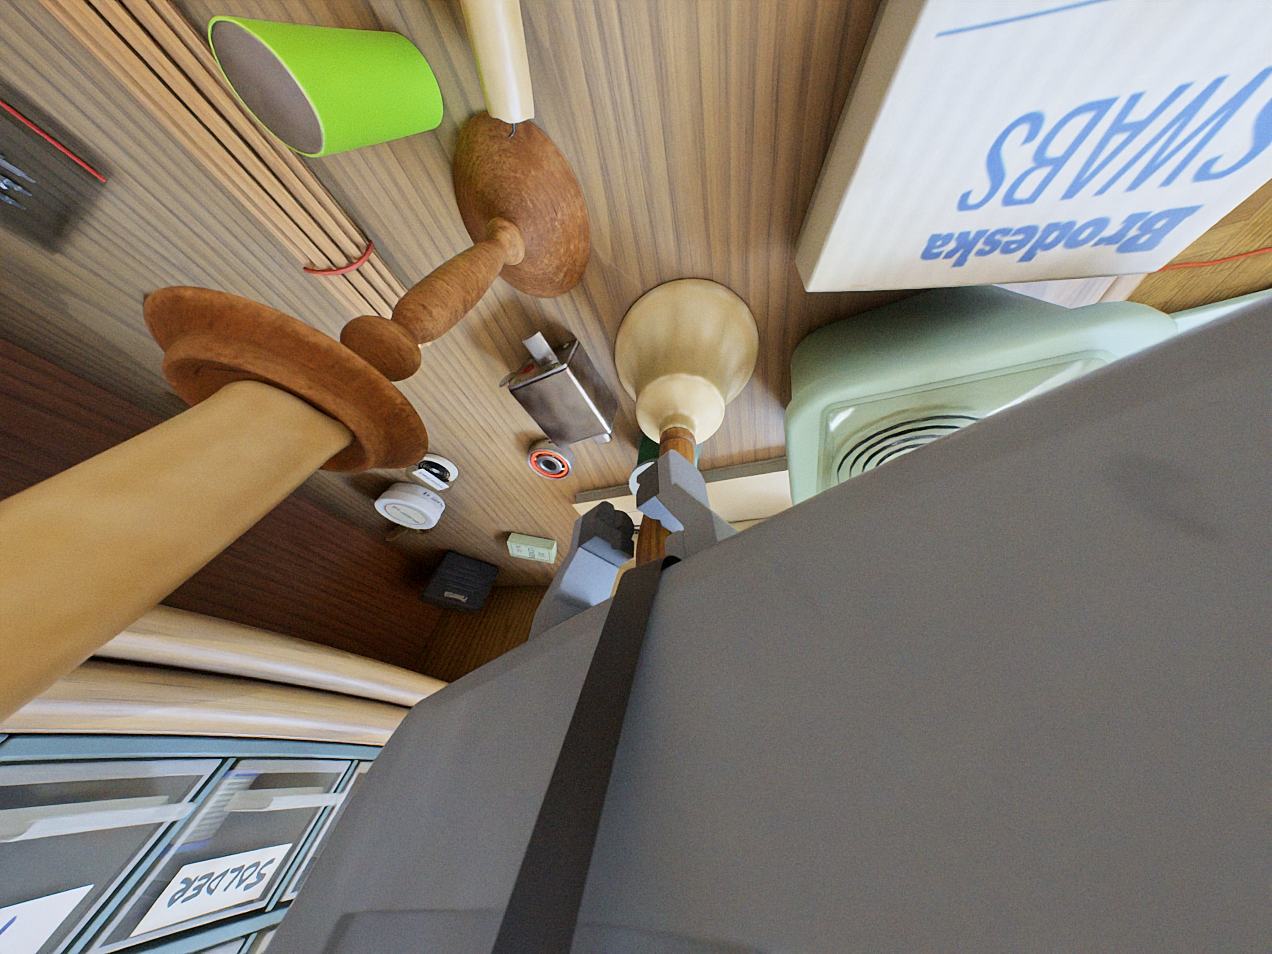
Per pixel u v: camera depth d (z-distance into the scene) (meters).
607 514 0.118
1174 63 0.097
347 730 0.172
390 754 0.111
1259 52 0.096
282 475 0.065
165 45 0.134
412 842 0.079
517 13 0.114
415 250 0.181
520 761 0.066
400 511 0.342
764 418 0.225
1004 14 0.092
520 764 0.065
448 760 0.085
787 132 0.135
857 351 0.147
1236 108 0.101
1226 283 0.741
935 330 0.138
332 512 0.407
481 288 0.121
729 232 0.156
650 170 0.145
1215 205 0.112
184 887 0.154
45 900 0.133
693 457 0.143
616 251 0.166
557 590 0.106
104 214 0.199
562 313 0.191
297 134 0.104
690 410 0.155
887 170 0.108
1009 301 0.135
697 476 0.107
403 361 0.089
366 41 0.118
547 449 0.259
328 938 0.085
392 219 0.173
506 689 0.082
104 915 0.141
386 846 0.086
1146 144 0.105
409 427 0.077
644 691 0.052
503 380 0.212
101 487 0.052
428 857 0.072
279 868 0.182
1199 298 0.757
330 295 0.207
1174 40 0.095
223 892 0.162
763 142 0.137
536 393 0.198
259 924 0.172
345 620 0.413
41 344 0.272
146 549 0.053
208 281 0.215
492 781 0.069
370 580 0.438
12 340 0.273
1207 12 0.093
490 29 0.111
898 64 0.097
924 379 0.125
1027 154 0.106
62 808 0.170
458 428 0.273
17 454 0.270
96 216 0.201
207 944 0.160
